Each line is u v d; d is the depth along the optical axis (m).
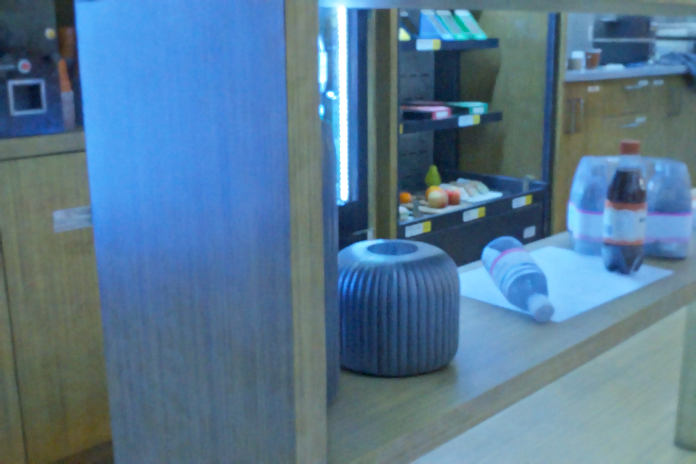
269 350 0.695
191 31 0.693
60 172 1.846
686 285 1.259
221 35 0.666
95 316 1.968
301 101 0.634
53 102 1.833
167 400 0.831
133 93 0.774
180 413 0.817
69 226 1.904
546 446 2.223
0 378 1.820
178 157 0.740
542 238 3.430
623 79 3.957
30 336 1.856
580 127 3.659
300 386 0.684
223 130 0.686
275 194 0.653
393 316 0.902
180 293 0.777
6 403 1.840
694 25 4.666
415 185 3.709
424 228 2.850
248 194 0.677
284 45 0.615
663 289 1.238
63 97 1.929
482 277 1.308
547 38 3.250
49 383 1.909
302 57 0.628
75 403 1.966
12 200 1.777
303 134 0.641
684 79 4.466
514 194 3.247
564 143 3.652
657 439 2.250
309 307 0.676
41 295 1.860
